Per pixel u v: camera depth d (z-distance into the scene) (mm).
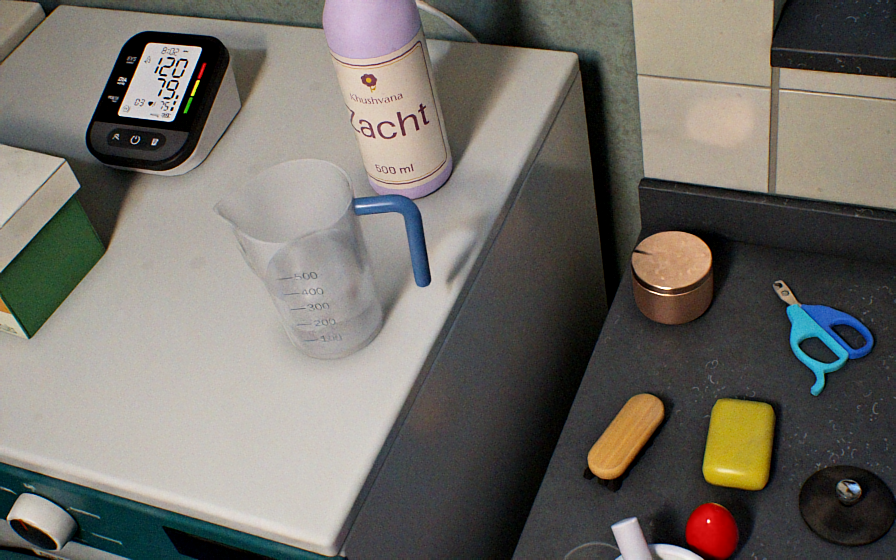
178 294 915
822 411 1032
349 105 888
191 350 871
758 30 1009
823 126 1058
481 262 901
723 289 1150
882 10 1004
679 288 1082
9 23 1255
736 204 1152
